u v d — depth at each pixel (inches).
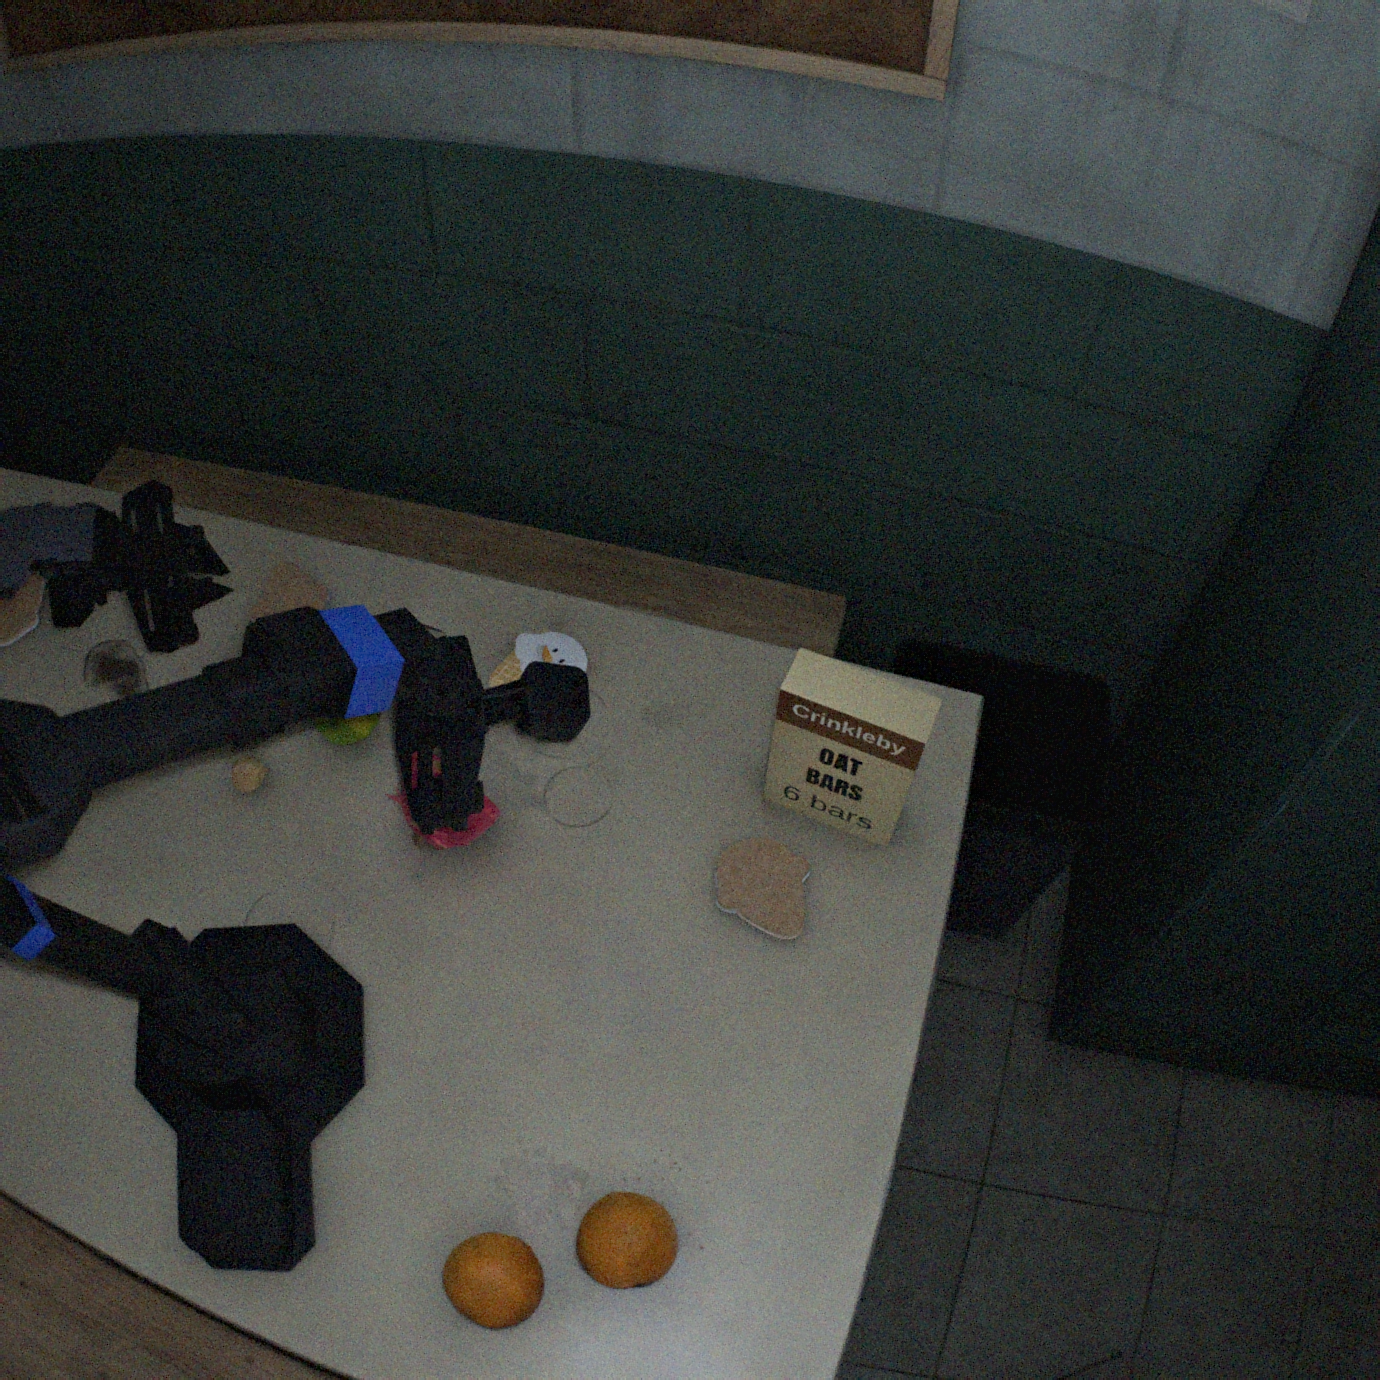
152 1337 35.89
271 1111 31.26
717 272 47.92
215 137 47.89
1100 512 52.15
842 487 56.31
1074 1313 52.29
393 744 39.73
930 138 39.52
